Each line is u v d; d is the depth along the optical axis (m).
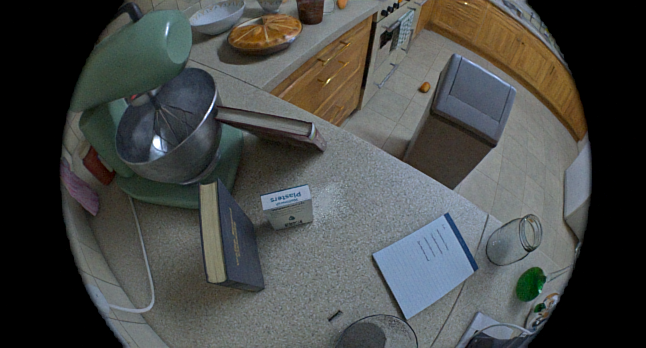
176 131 0.457
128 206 0.443
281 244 0.428
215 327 0.346
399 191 0.482
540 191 1.505
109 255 0.378
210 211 0.264
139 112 0.374
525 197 1.478
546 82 1.790
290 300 0.381
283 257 0.417
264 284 0.392
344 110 1.437
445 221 0.445
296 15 0.825
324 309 0.376
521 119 1.890
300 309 0.374
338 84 1.159
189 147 0.313
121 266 0.372
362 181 0.491
